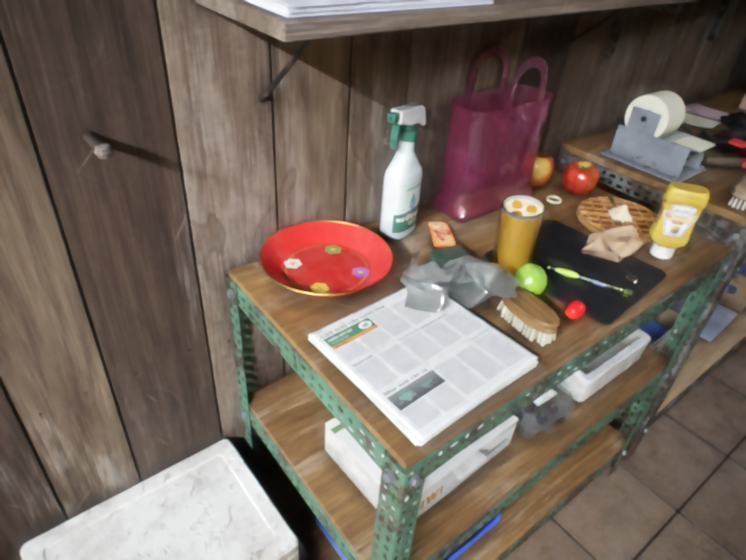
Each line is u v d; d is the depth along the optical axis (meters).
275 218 0.951
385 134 1.011
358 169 1.014
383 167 1.052
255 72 0.792
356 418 0.712
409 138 0.952
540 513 1.277
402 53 0.941
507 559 1.315
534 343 0.833
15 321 0.758
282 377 1.173
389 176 0.982
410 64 0.966
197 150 0.797
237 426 1.173
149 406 0.990
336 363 0.764
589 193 1.263
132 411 0.971
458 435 0.697
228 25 0.735
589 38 1.254
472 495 0.971
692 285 1.042
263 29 0.575
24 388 0.818
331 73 0.873
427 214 1.146
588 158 1.358
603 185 1.683
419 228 1.096
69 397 0.875
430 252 0.969
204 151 0.805
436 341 0.804
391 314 0.849
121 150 0.731
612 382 1.224
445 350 0.790
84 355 0.853
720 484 1.527
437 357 0.777
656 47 1.461
